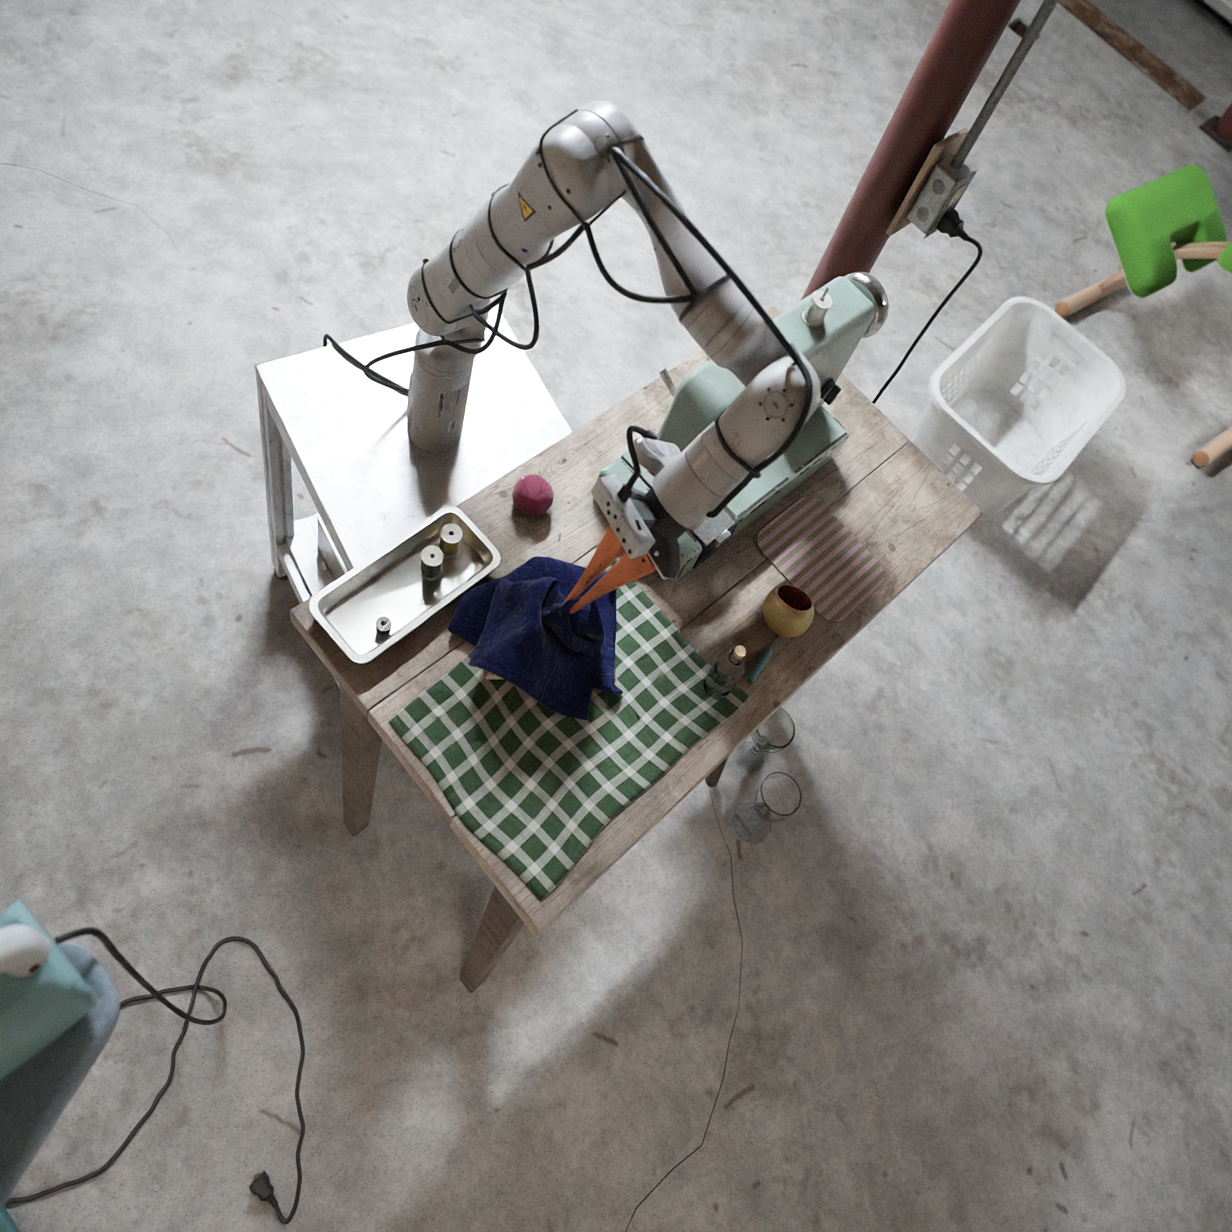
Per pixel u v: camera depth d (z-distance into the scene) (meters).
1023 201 3.466
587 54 3.262
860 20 3.757
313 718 2.031
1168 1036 2.155
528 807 1.257
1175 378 3.212
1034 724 2.452
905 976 2.077
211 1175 1.639
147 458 2.212
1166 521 2.896
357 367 1.713
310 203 2.674
